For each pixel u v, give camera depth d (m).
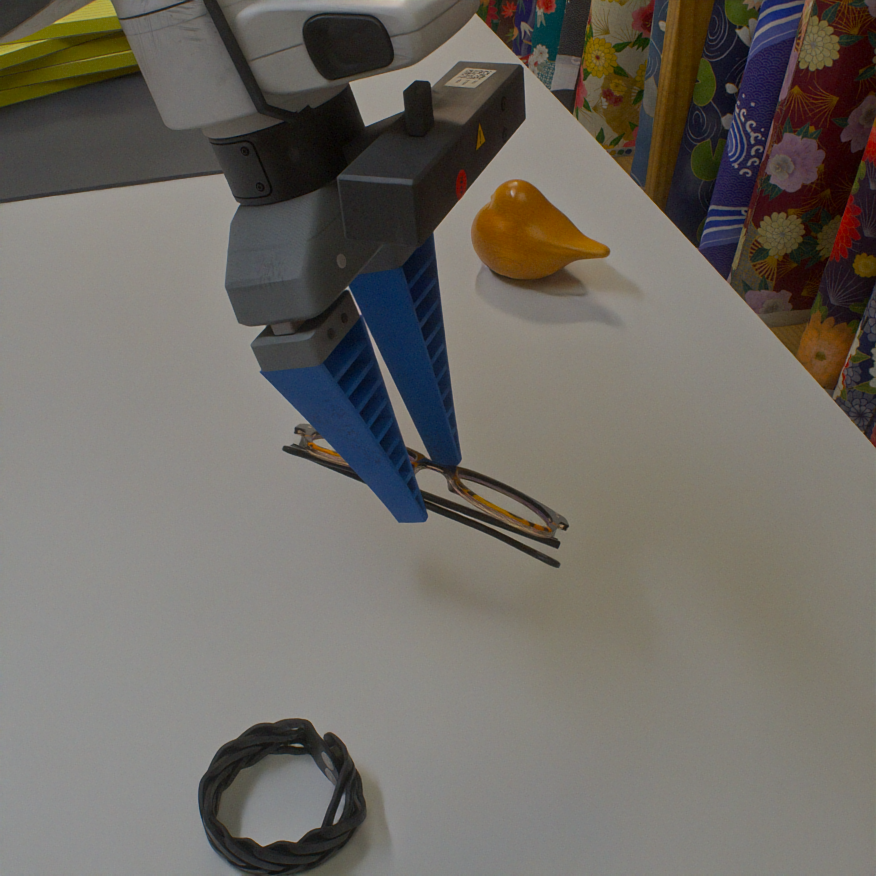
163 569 0.664
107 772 0.564
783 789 0.559
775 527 0.691
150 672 0.610
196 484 0.715
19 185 0.976
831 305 0.935
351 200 0.410
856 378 0.916
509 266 0.853
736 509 0.702
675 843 0.538
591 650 0.623
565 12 1.283
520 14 1.404
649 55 1.151
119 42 1.102
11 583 0.654
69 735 0.580
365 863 0.530
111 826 0.542
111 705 0.594
